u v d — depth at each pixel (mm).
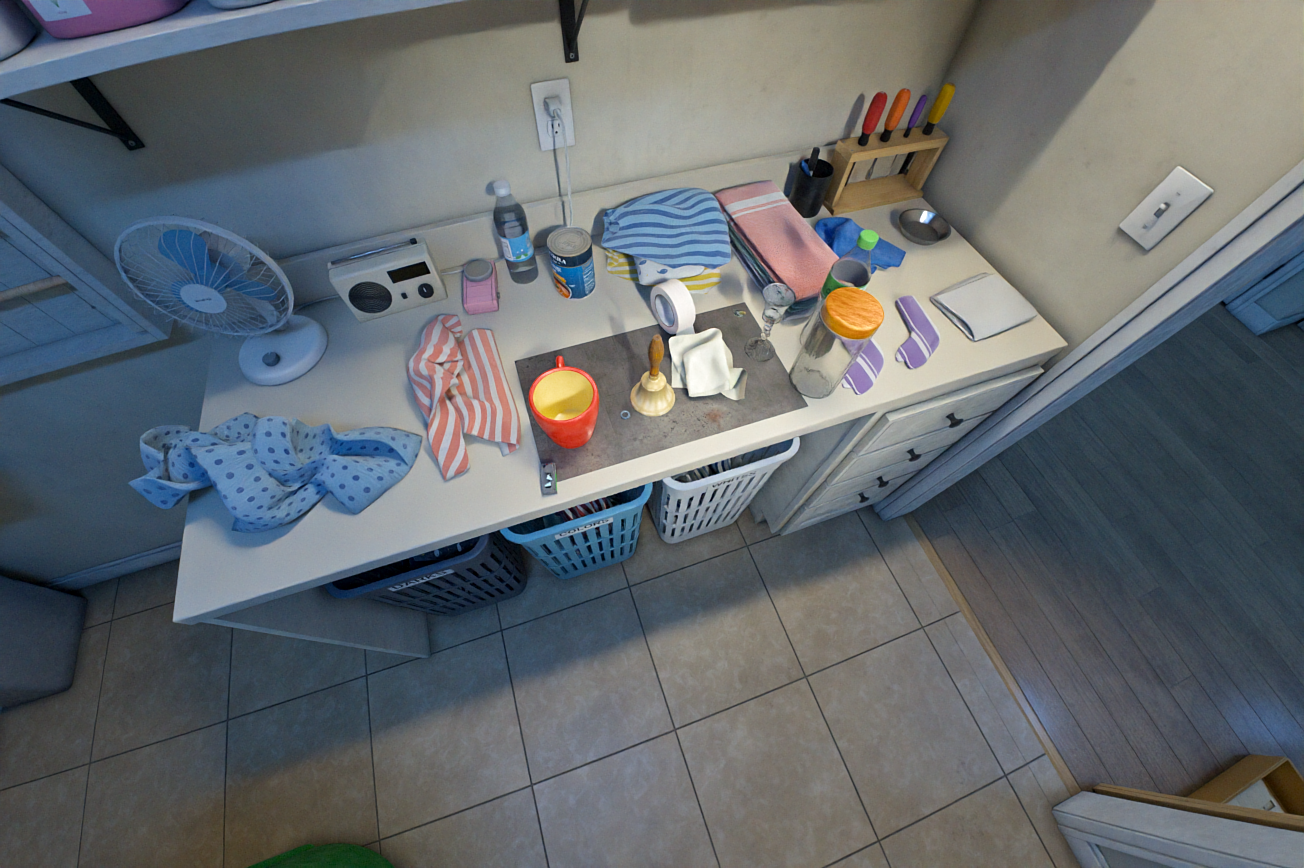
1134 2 653
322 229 848
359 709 1378
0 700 1265
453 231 922
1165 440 1841
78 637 1451
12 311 751
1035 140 855
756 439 787
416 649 1362
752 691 1409
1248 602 1521
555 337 895
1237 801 1226
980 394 922
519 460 767
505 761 1319
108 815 1228
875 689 1410
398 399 826
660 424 798
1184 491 1729
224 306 708
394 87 702
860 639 1480
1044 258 907
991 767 1305
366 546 696
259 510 648
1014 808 1256
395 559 709
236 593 660
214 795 1262
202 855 1193
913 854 1211
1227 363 2046
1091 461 1792
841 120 1008
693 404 818
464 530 709
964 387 913
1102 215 789
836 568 1591
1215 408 1921
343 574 693
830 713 1379
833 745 1339
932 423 981
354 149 755
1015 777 1292
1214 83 601
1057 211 858
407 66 684
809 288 842
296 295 920
